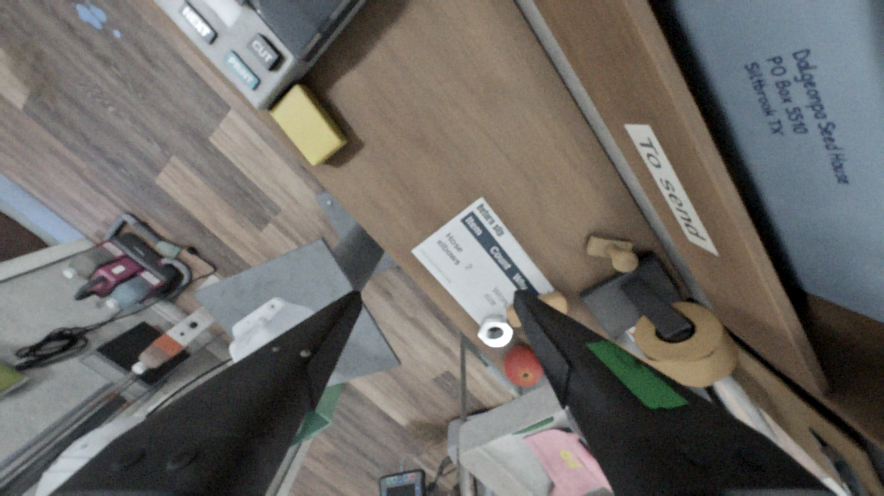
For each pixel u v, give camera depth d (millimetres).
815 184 136
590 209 432
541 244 460
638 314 475
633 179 380
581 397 82
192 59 1153
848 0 90
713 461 58
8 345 1153
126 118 1266
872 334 160
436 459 2072
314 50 351
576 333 106
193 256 1529
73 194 1434
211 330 1732
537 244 461
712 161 114
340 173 438
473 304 514
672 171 138
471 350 981
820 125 118
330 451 2128
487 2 343
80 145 1330
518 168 416
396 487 1647
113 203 1438
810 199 143
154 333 1452
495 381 1727
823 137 120
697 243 165
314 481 2303
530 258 471
